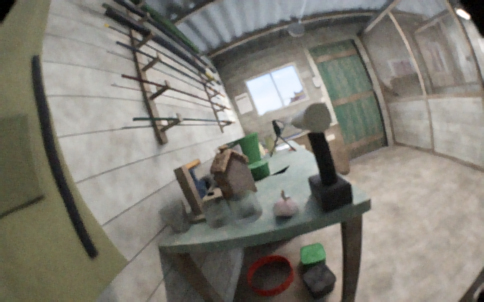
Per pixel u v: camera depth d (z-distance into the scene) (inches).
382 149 79.70
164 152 23.33
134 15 20.61
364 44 64.29
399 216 31.62
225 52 81.86
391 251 24.23
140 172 17.60
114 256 8.74
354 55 70.91
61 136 8.50
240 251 36.72
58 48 6.79
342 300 14.48
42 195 4.60
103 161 12.87
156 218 17.60
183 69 39.45
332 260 24.57
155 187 19.32
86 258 6.36
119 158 15.04
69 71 9.01
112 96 15.39
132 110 18.63
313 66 79.07
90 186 10.74
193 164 22.20
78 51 9.72
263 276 28.39
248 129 97.30
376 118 77.80
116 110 15.82
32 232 3.23
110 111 14.87
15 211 2.43
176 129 28.50
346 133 85.55
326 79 80.36
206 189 21.82
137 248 13.31
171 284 14.97
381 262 23.71
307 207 13.18
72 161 9.39
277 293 22.55
